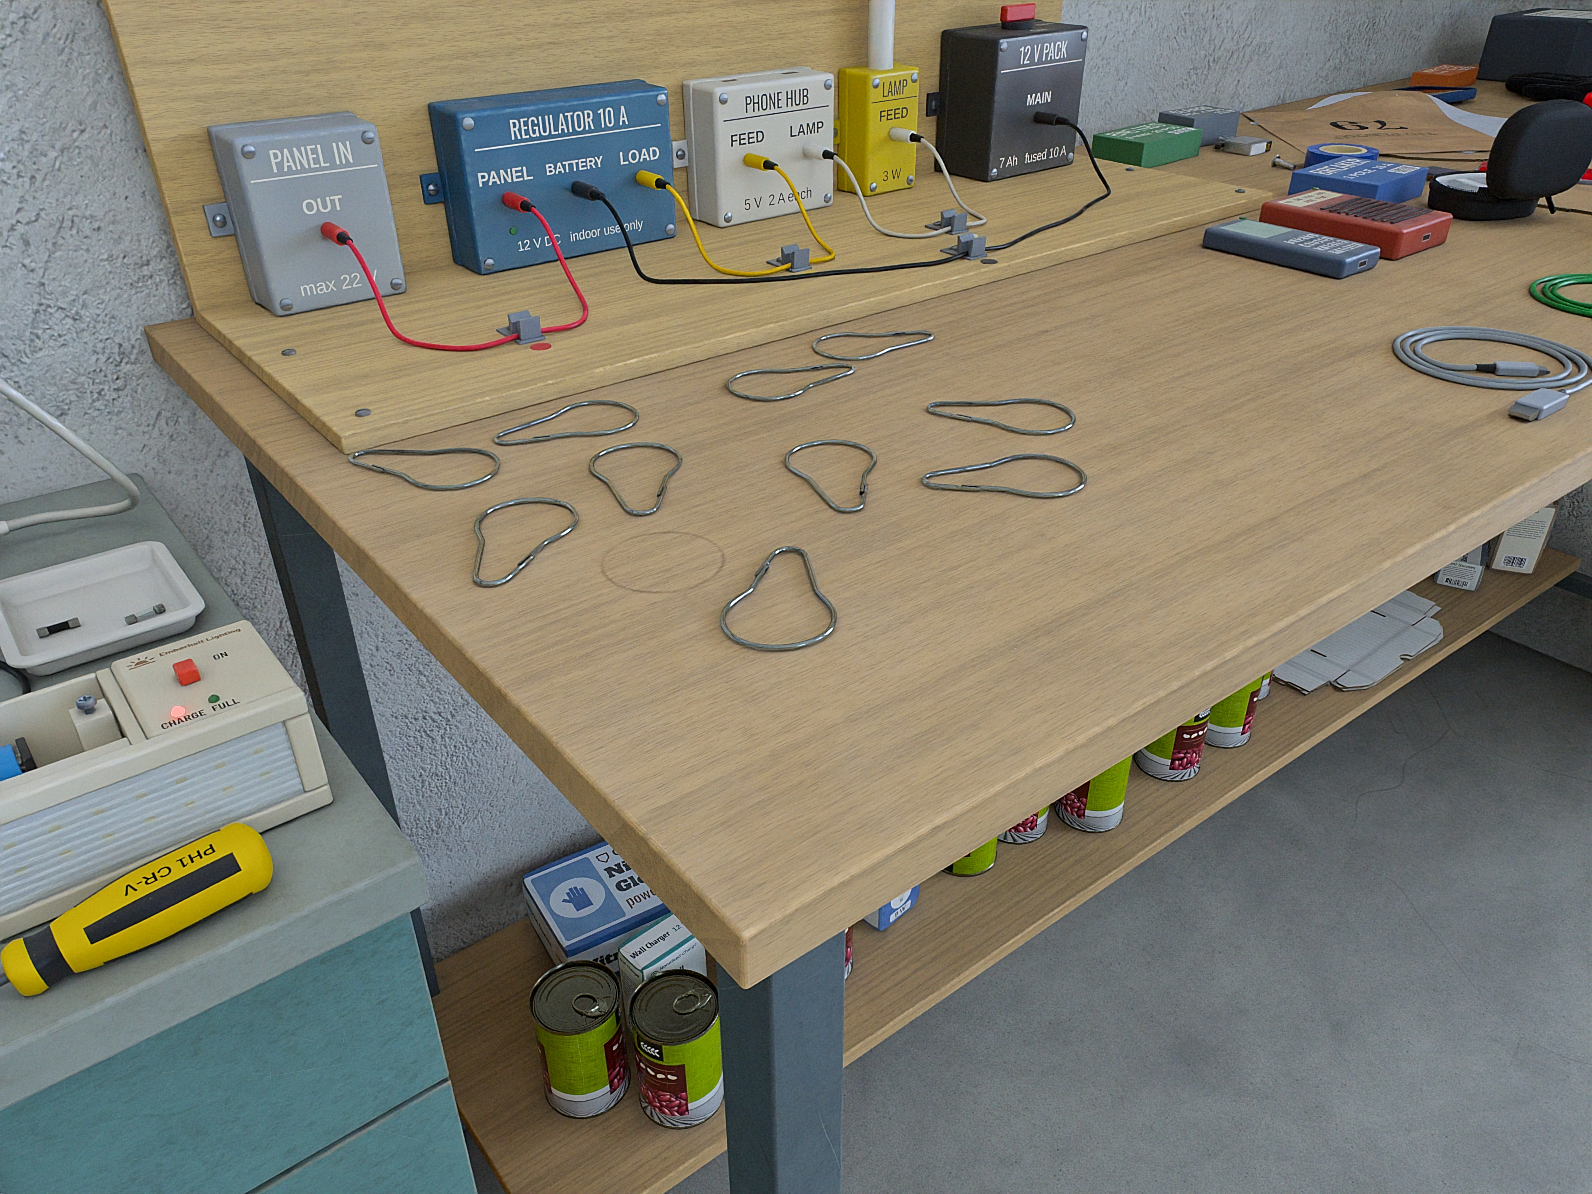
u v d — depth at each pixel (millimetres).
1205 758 1426
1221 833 1609
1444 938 1452
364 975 563
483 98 844
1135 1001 1373
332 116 788
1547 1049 1320
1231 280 876
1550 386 688
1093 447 630
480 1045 1089
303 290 786
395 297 822
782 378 720
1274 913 1487
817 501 580
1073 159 1156
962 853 402
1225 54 1400
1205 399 684
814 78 966
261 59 762
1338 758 1741
